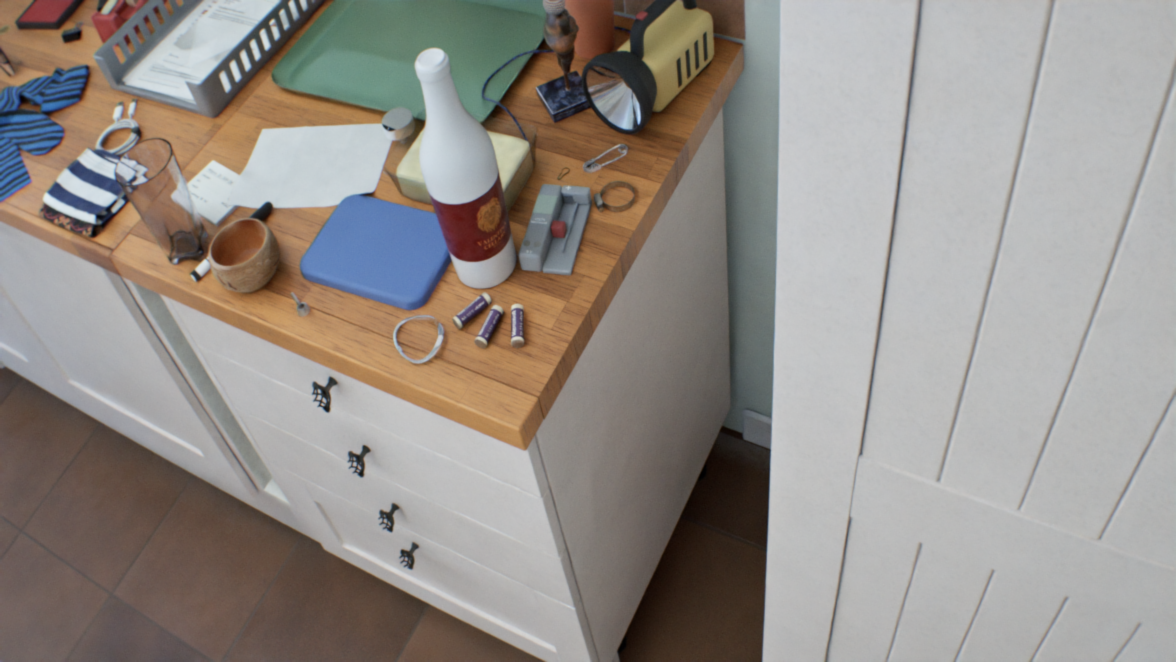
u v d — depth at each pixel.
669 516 1.798
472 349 1.137
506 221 1.147
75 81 1.540
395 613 1.974
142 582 2.067
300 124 1.410
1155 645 0.902
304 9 1.578
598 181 1.272
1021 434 0.787
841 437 0.899
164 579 2.067
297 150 1.375
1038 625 0.974
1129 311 0.647
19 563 2.122
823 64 0.626
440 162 1.047
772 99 1.465
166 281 1.259
